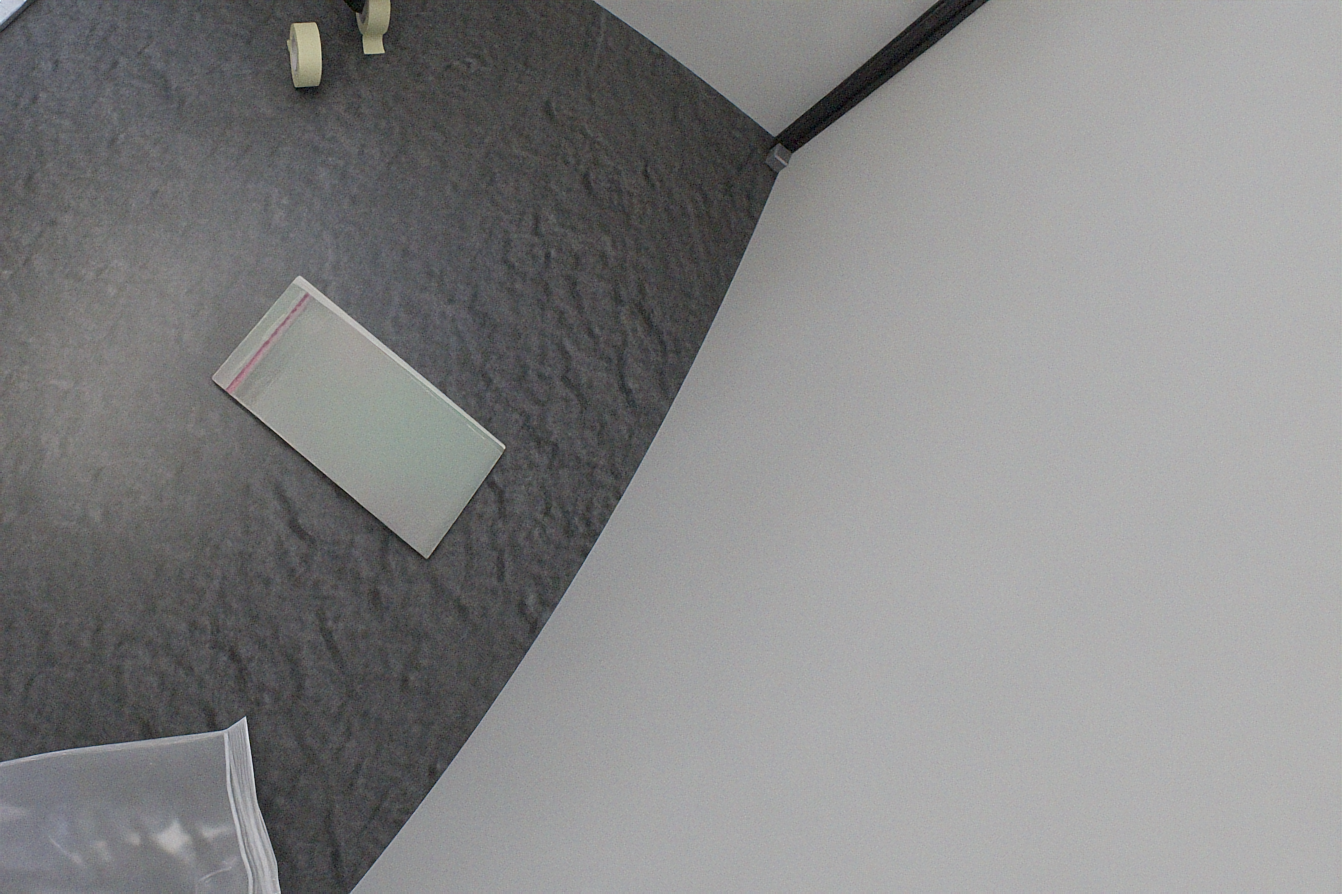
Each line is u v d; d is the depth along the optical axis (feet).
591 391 1.869
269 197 1.974
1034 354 0.715
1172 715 0.321
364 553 1.739
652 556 1.447
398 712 1.639
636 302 1.942
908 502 0.824
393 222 1.970
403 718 1.635
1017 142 0.943
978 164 1.041
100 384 1.821
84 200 1.951
